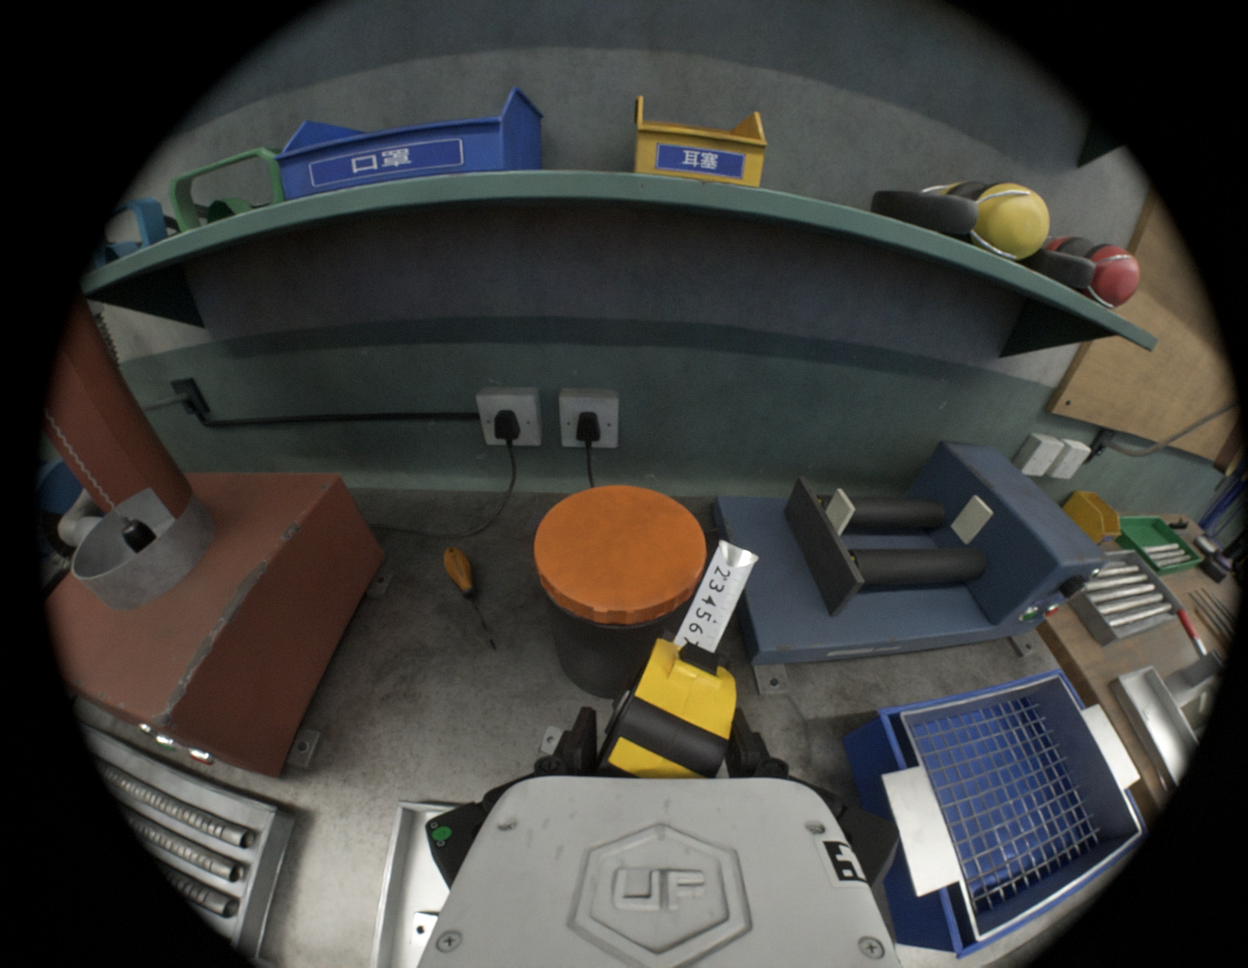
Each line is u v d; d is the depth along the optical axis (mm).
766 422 582
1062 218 338
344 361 476
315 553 357
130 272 193
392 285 415
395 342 466
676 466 636
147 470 217
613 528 325
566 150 334
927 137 306
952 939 157
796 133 321
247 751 236
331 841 245
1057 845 238
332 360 472
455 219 372
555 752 143
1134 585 543
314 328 437
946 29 215
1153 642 431
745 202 231
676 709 156
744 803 90
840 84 280
